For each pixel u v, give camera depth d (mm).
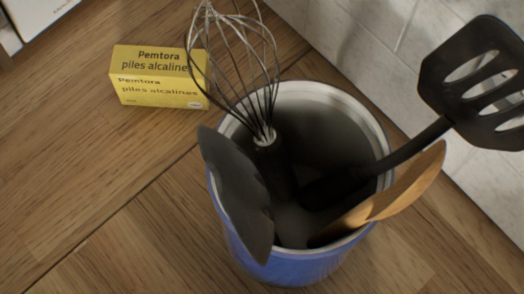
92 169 582
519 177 481
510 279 550
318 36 603
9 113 602
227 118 428
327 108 456
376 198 343
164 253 556
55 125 598
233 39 634
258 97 423
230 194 236
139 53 553
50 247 555
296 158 565
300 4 587
